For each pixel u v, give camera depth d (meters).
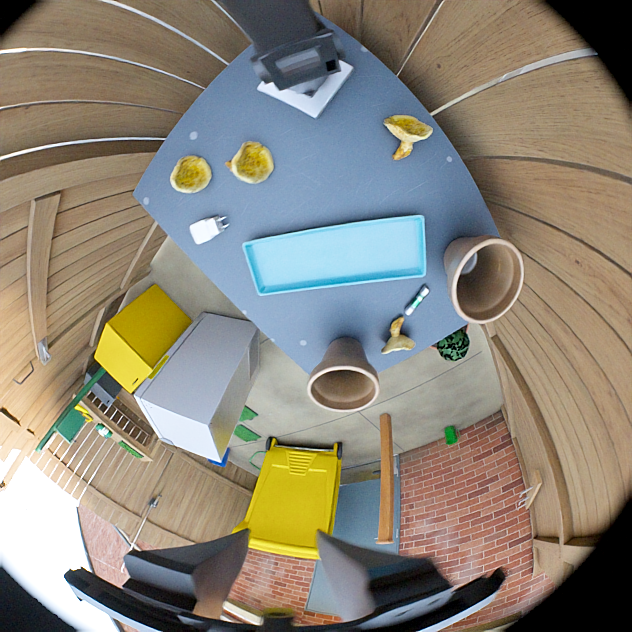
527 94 0.091
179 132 0.301
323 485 1.899
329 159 0.294
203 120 0.288
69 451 1.590
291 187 0.323
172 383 1.171
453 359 0.991
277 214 0.346
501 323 0.767
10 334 0.457
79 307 0.970
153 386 1.129
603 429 0.107
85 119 0.313
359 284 0.376
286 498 1.816
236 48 0.454
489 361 1.506
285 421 2.302
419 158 0.265
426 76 0.228
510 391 1.103
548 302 0.295
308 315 0.422
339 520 2.039
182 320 1.777
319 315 0.418
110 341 1.345
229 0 0.061
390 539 1.003
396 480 2.057
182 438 1.176
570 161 0.094
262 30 0.095
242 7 0.070
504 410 1.644
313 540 1.394
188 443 1.195
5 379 0.501
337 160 0.292
